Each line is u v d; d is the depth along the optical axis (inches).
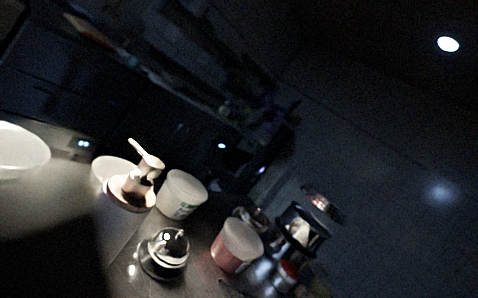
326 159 123.26
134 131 78.23
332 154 122.47
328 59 140.91
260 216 30.03
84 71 60.74
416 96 110.74
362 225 105.94
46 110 60.45
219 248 22.27
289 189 128.55
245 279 23.09
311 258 32.39
